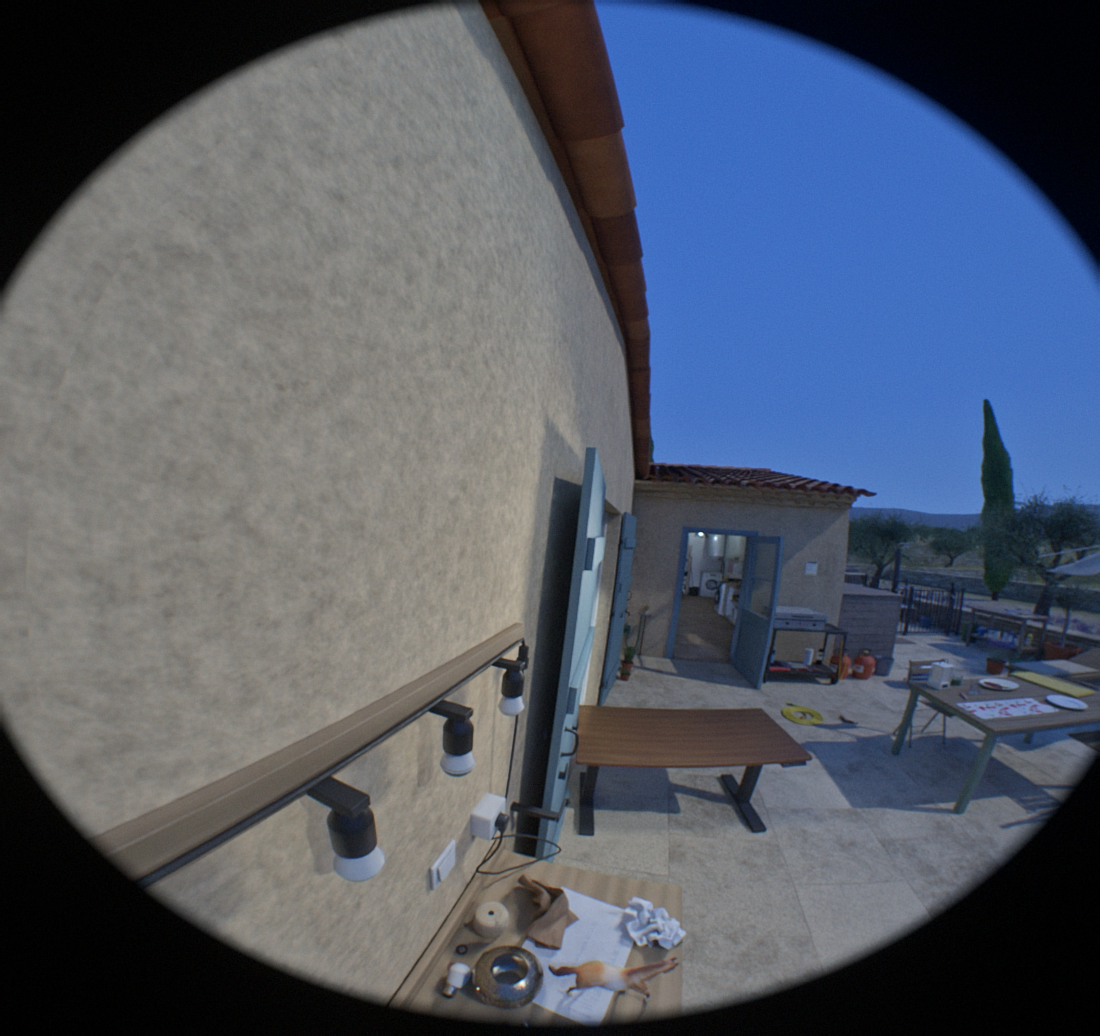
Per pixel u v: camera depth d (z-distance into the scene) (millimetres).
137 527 129
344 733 249
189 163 93
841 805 1359
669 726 1694
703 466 7923
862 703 2700
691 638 5397
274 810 157
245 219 141
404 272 299
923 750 1718
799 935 604
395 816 324
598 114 491
